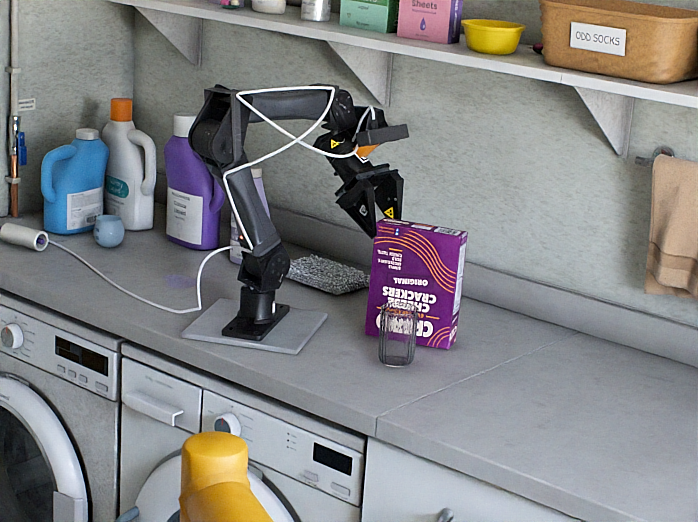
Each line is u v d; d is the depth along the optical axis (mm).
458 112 2767
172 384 2538
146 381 2585
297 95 2447
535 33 2620
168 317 2581
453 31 2567
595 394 2351
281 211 3108
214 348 2441
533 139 2665
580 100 2583
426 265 2485
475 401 2285
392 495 2224
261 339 2465
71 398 2755
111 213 3145
